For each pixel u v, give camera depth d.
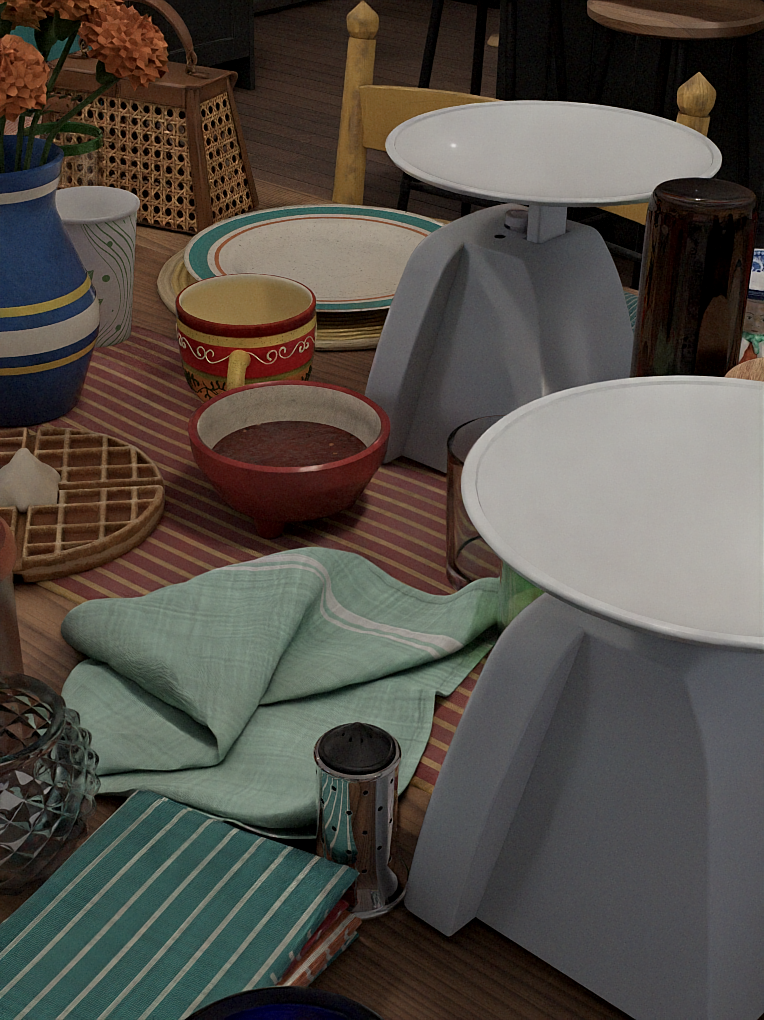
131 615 0.853
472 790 0.655
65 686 0.837
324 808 0.694
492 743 0.645
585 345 1.026
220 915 0.669
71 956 0.648
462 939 0.701
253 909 0.672
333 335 1.264
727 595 0.577
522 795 0.670
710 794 0.607
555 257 1.005
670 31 2.723
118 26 0.987
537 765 0.661
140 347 1.244
